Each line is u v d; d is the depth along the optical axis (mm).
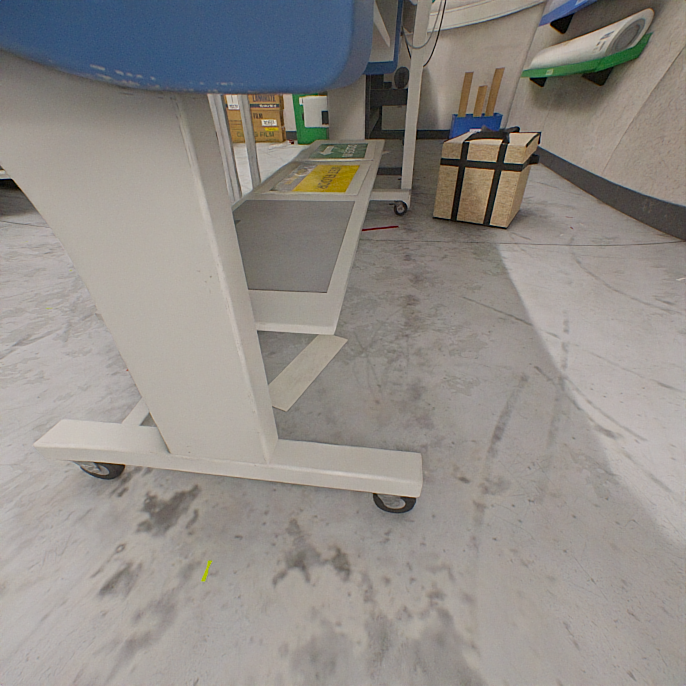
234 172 1362
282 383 972
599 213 2031
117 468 723
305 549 632
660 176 1839
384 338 1130
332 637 537
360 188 1063
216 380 496
